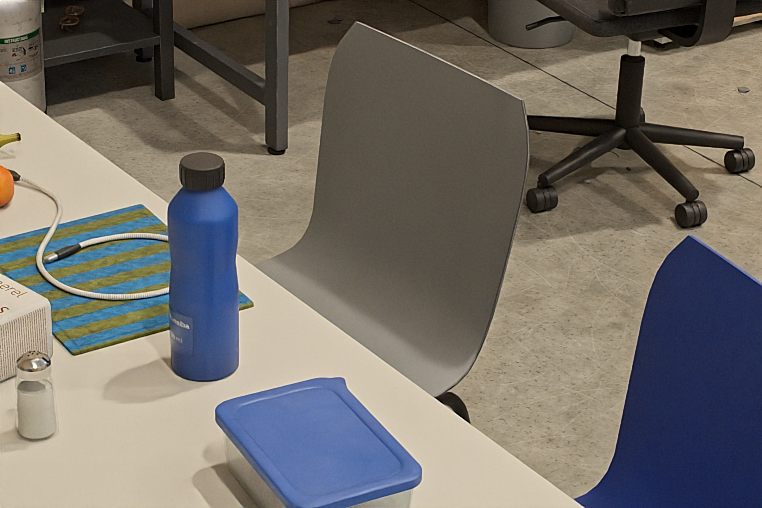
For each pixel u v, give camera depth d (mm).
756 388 2042
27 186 2341
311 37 4844
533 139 4324
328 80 2747
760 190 4120
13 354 1932
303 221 3929
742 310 2060
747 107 4521
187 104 4446
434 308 2628
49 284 2113
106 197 2320
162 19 4369
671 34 3837
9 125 2500
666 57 4789
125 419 1884
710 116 4468
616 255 3834
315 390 1817
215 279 1901
